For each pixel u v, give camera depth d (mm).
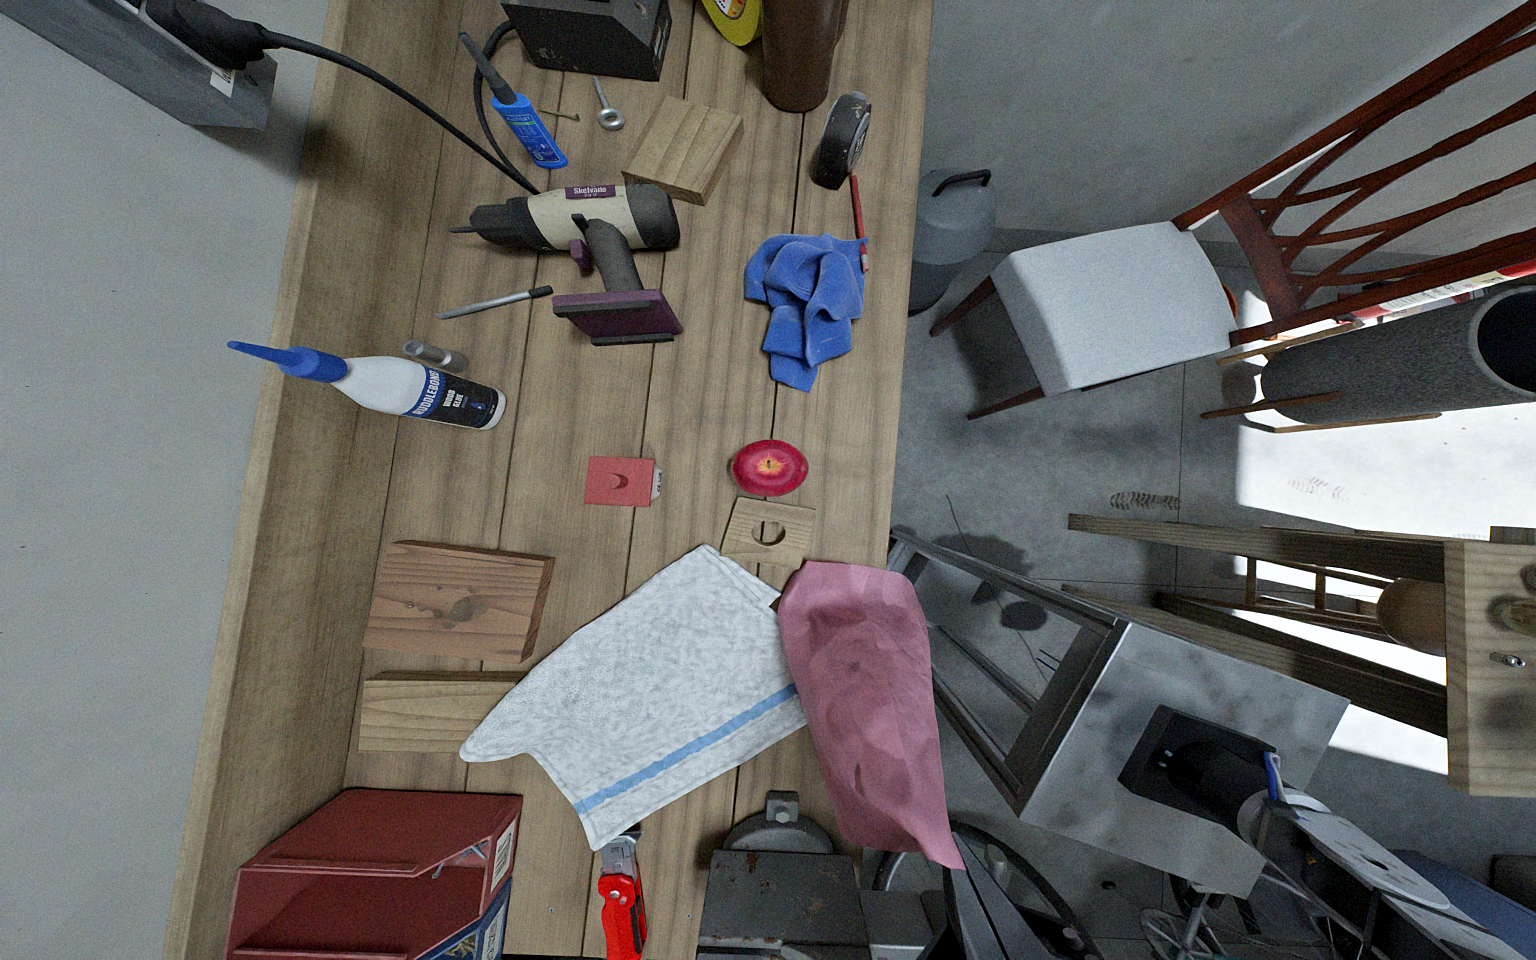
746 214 385
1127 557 1275
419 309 375
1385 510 1297
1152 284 811
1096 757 406
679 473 370
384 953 279
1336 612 1051
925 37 398
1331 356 1002
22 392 193
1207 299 821
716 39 394
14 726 200
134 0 185
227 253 258
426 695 337
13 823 202
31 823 207
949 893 151
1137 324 808
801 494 371
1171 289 812
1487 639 535
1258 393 1312
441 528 364
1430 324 859
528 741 336
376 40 317
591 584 363
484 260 378
